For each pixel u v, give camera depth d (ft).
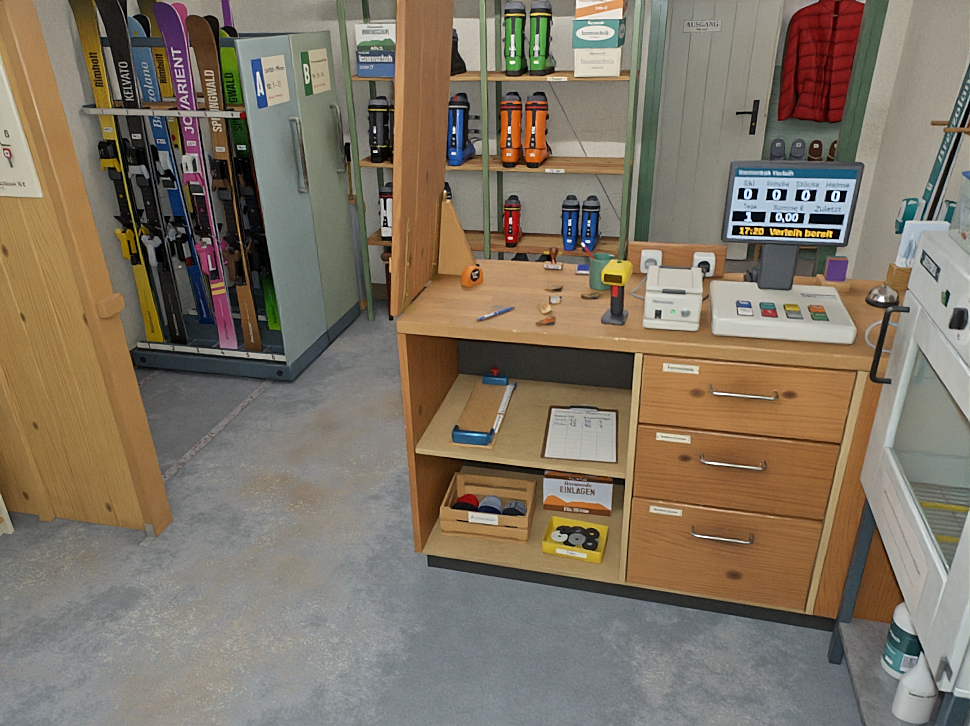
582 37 11.708
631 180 13.458
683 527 7.072
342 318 14.155
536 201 14.160
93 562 8.594
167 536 8.968
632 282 7.598
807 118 15.745
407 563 8.422
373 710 6.710
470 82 13.500
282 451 10.588
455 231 7.724
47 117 6.897
